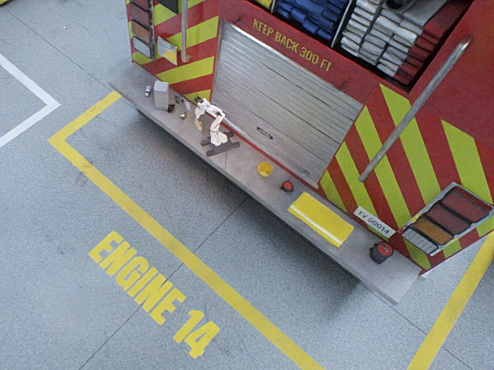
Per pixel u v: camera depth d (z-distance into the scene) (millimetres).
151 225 3266
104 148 3620
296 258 3149
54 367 2753
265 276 3076
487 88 1604
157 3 2678
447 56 1632
